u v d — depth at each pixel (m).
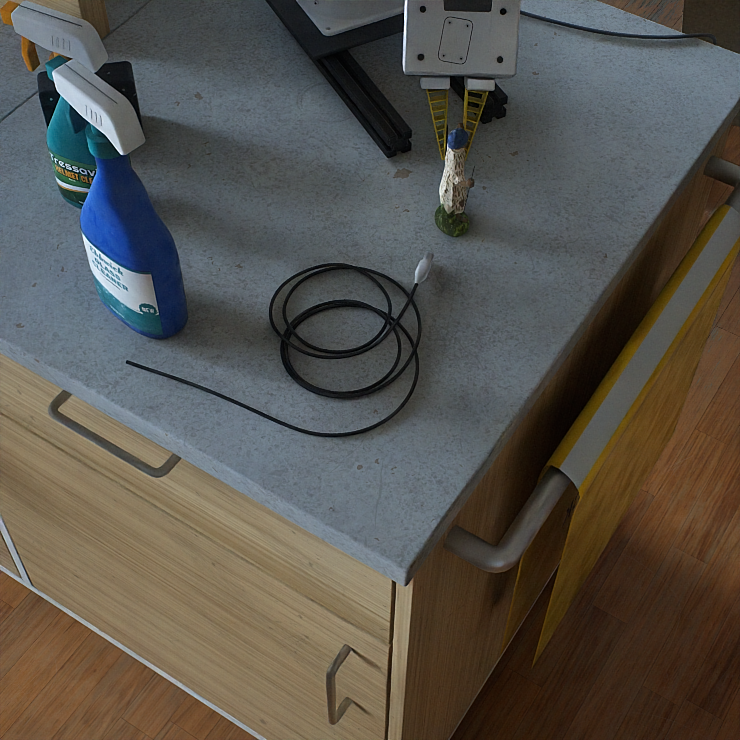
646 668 1.910
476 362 1.157
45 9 1.116
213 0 1.492
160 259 1.087
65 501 1.497
